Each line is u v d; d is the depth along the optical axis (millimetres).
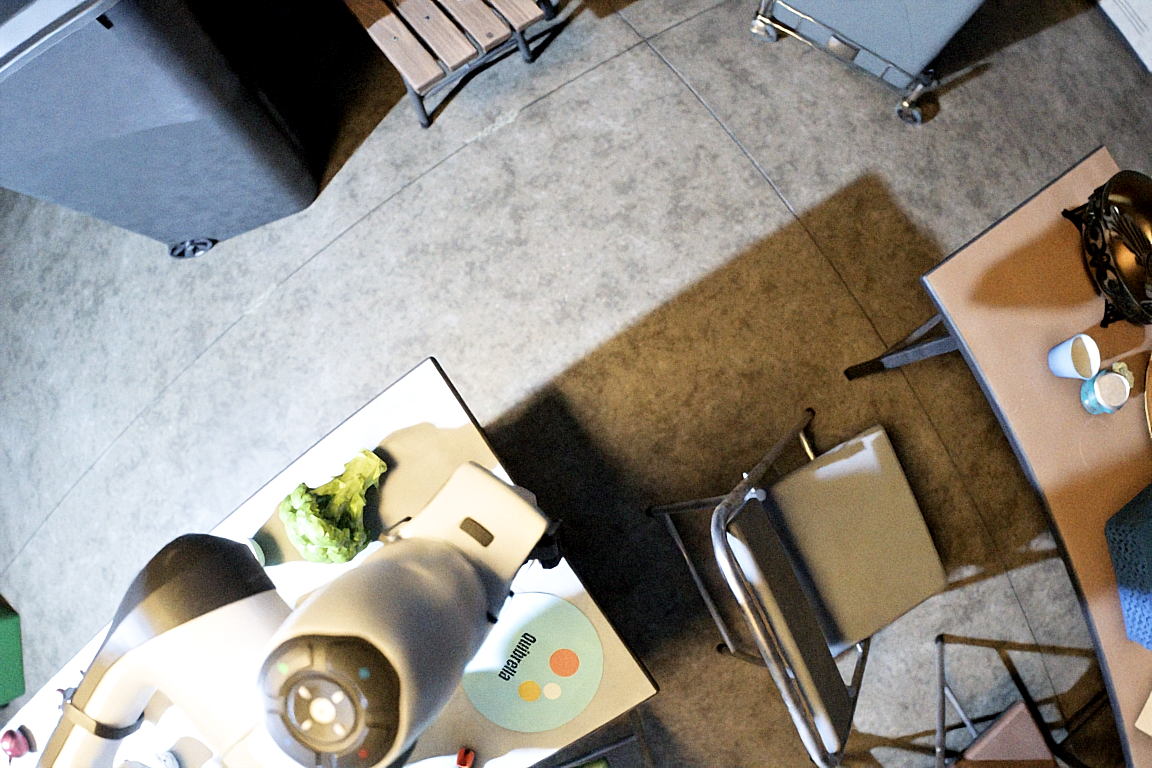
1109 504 892
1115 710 915
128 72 769
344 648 270
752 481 1066
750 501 1014
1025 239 887
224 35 927
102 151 973
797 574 1199
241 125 1138
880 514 1180
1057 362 862
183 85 883
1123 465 886
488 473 409
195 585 321
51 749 300
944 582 1174
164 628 310
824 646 1016
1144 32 1255
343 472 936
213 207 1445
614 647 974
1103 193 721
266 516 1011
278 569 1013
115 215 1253
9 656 1787
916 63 1276
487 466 978
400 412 985
